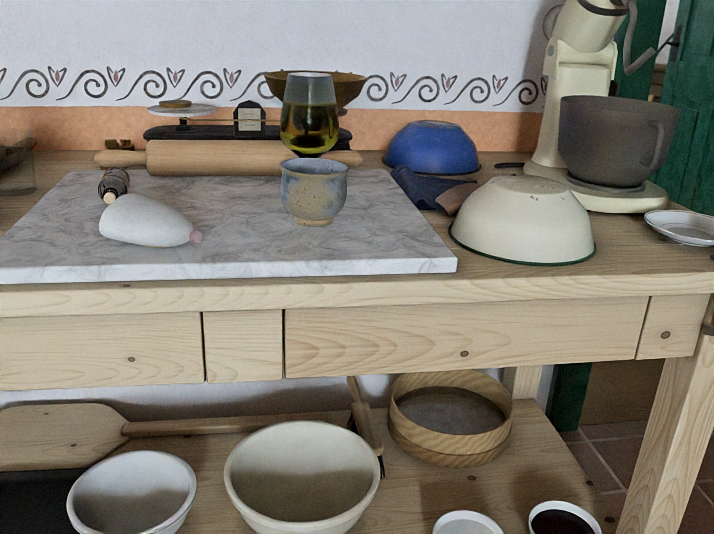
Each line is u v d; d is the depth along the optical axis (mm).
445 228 892
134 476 1165
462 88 1342
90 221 801
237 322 751
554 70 1105
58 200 879
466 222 826
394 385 1449
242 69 1256
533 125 1399
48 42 1179
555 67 1101
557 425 1729
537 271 757
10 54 1175
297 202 785
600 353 857
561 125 1024
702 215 940
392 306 776
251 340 764
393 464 1315
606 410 1848
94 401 1497
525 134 1404
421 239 787
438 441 1295
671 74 2761
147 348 746
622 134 940
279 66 1266
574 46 1092
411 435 1329
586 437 1727
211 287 681
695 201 2549
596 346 851
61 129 1244
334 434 1218
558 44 1092
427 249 756
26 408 1417
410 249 753
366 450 1161
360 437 1190
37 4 1150
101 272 672
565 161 1045
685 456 952
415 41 1288
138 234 698
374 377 1596
